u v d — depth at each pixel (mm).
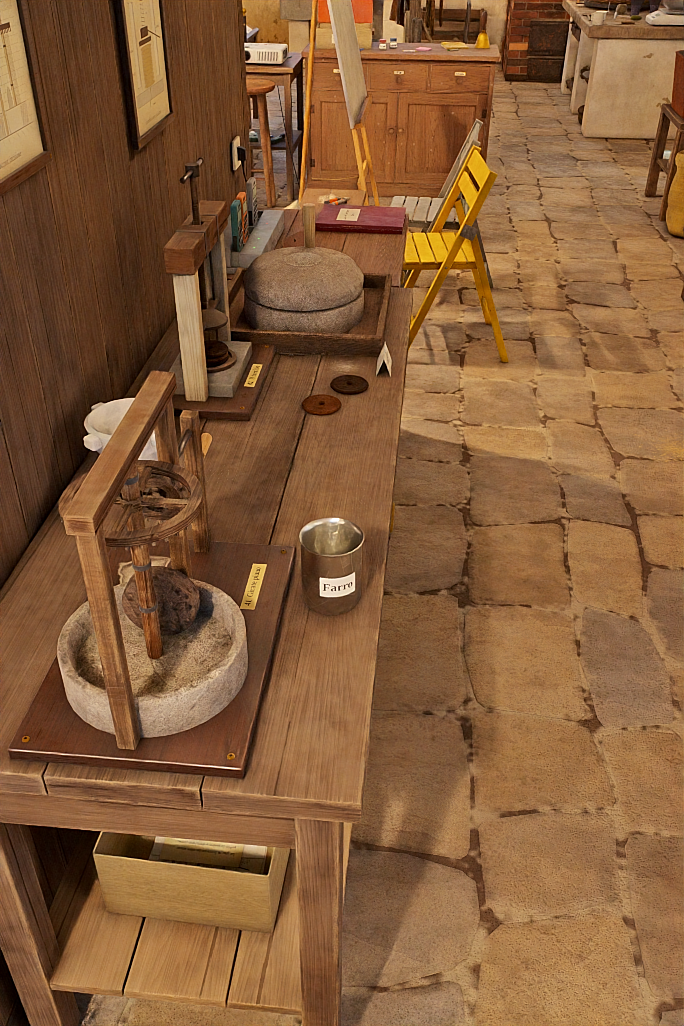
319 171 5922
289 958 1535
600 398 3680
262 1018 1671
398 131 5732
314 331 2167
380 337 2091
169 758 1124
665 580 2723
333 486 1667
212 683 1150
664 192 5528
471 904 1859
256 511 1600
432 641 2497
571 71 8728
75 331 1676
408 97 5614
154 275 2135
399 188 5945
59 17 1524
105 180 1781
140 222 2009
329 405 1906
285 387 1991
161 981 1502
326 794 1106
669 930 1817
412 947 1783
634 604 2630
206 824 1224
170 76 2108
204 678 1147
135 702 1115
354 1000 1698
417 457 3297
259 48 5448
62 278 1601
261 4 10194
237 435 1818
